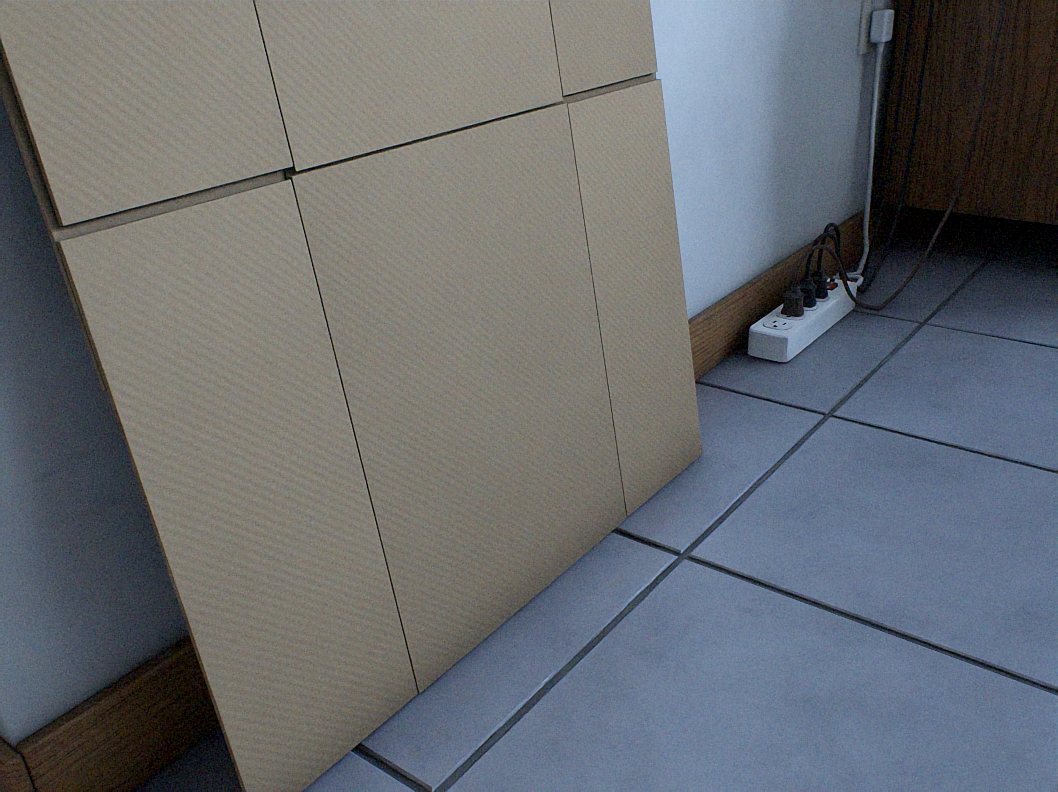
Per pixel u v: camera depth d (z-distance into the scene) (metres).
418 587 0.667
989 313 1.266
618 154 0.800
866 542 0.820
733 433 1.003
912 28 1.347
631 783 0.602
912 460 0.938
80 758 0.577
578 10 0.740
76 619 0.566
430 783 0.609
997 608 0.735
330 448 0.594
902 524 0.841
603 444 0.825
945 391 1.068
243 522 0.551
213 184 0.515
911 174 1.421
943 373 1.110
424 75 0.624
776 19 1.093
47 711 0.565
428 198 0.637
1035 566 0.780
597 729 0.643
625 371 0.840
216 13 0.506
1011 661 0.683
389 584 0.645
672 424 0.911
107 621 0.583
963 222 1.634
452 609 0.696
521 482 0.743
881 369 1.127
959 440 0.969
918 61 1.358
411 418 0.645
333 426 0.595
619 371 0.833
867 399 1.059
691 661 0.698
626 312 0.832
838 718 0.642
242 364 0.540
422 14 0.617
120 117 0.472
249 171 0.531
